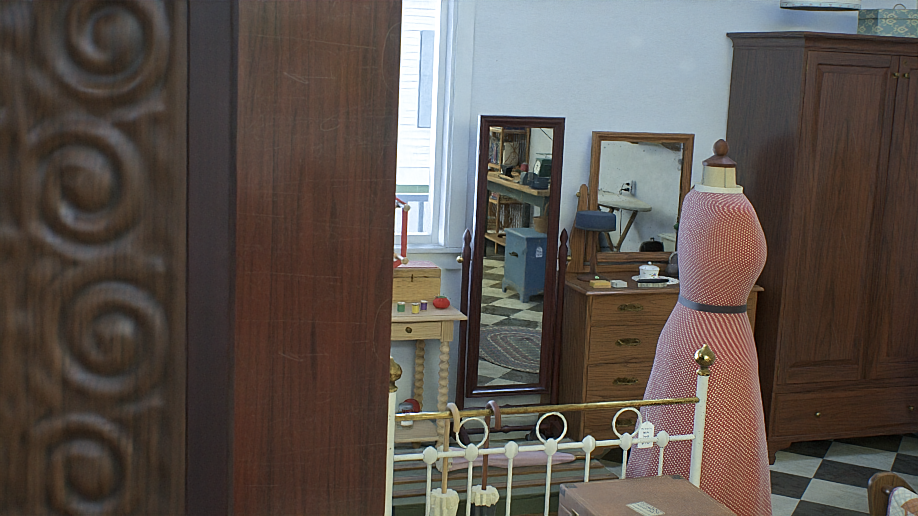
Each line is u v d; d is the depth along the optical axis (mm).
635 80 5418
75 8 977
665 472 3549
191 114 980
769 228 5260
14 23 984
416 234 5304
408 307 4868
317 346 1875
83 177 1001
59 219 1010
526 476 3568
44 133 999
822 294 5250
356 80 1818
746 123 5430
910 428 5546
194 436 1028
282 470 1893
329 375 1890
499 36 5164
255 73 1766
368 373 1911
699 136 5581
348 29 1800
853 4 5156
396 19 1822
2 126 1001
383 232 1877
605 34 5328
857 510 4803
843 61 5066
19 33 986
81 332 1026
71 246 1017
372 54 1819
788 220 5120
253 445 1869
